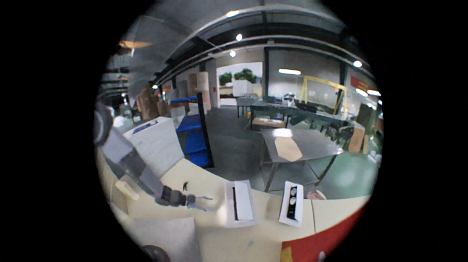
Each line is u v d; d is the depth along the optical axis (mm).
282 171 1464
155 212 273
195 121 1407
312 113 2030
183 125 1253
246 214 314
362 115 1168
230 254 183
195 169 665
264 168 1584
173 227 235
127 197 231
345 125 1349
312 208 313
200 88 6007
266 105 2767
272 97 5718
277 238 230
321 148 760
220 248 206
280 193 1079
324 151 704
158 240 138
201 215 348
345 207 187
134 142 321
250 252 190
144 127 439
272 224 301
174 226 241
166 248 124
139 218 175
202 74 5601
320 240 61
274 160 700
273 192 1115
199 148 1373
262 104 2915
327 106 4107
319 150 735
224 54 5357
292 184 448
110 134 52
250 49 4602
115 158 60
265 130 1262
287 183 462
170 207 341
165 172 572
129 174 91
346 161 1194
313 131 1188
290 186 438
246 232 281
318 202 324
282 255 141
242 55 5165
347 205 187
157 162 502
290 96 4301
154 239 131
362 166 779
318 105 4436
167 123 582
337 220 161
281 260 123
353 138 1365
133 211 190
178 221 273
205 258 151
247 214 316
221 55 5478
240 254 183
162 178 520
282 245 188
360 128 1168
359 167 823
